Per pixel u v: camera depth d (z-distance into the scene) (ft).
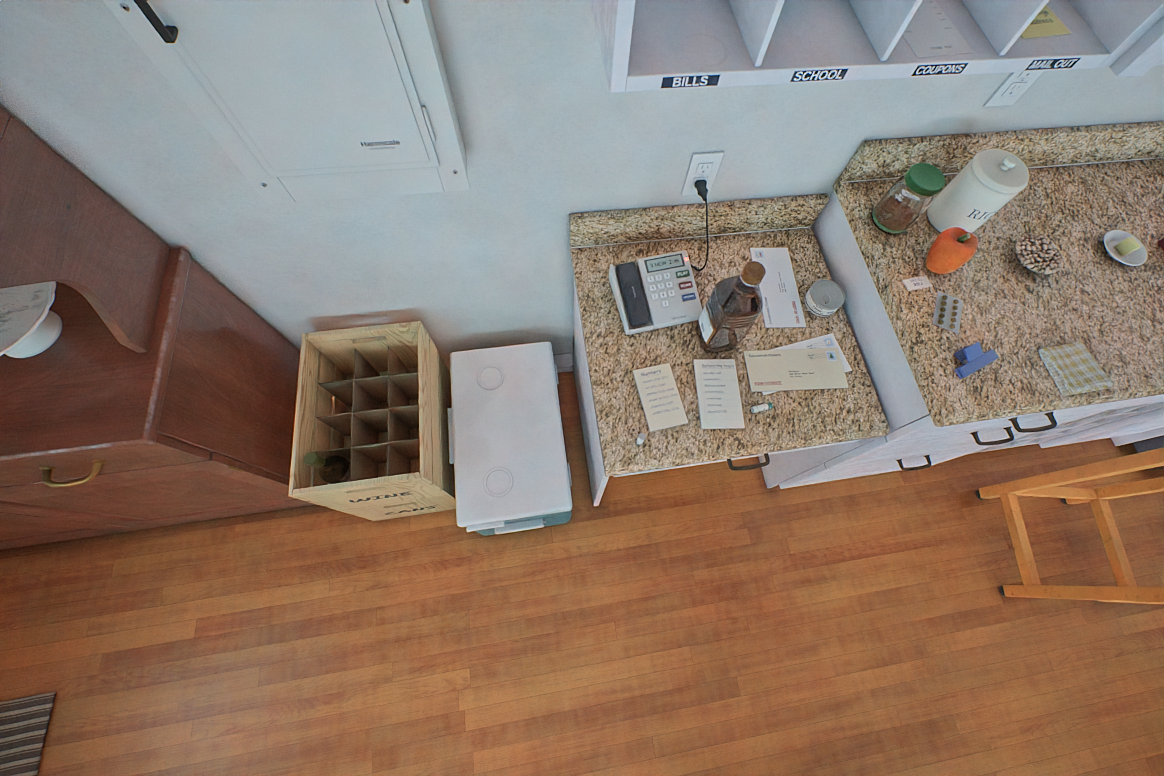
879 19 1.816
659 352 3.637
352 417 4.274
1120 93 3.428
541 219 3.685
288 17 1.920
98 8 2.063
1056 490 5.598
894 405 3.508
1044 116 3.518
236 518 5.329
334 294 4.136
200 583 5.067
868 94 3.096
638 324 3.609
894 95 3.135
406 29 2.045
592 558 5.414
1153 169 4.012
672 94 2.875
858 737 4.932
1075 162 3.954
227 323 3.774
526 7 2.319
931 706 5.080
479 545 5.388
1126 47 1.933
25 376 2.924
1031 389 3.143
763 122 3.170
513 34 2.423
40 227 2.456
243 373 3.897
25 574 4.994
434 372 4.708
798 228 4.179
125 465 3.260
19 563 5.028
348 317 4.487
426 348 4.504
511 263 4.125
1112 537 5.431
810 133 3.319
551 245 3.988
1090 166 3.976
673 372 3.581
